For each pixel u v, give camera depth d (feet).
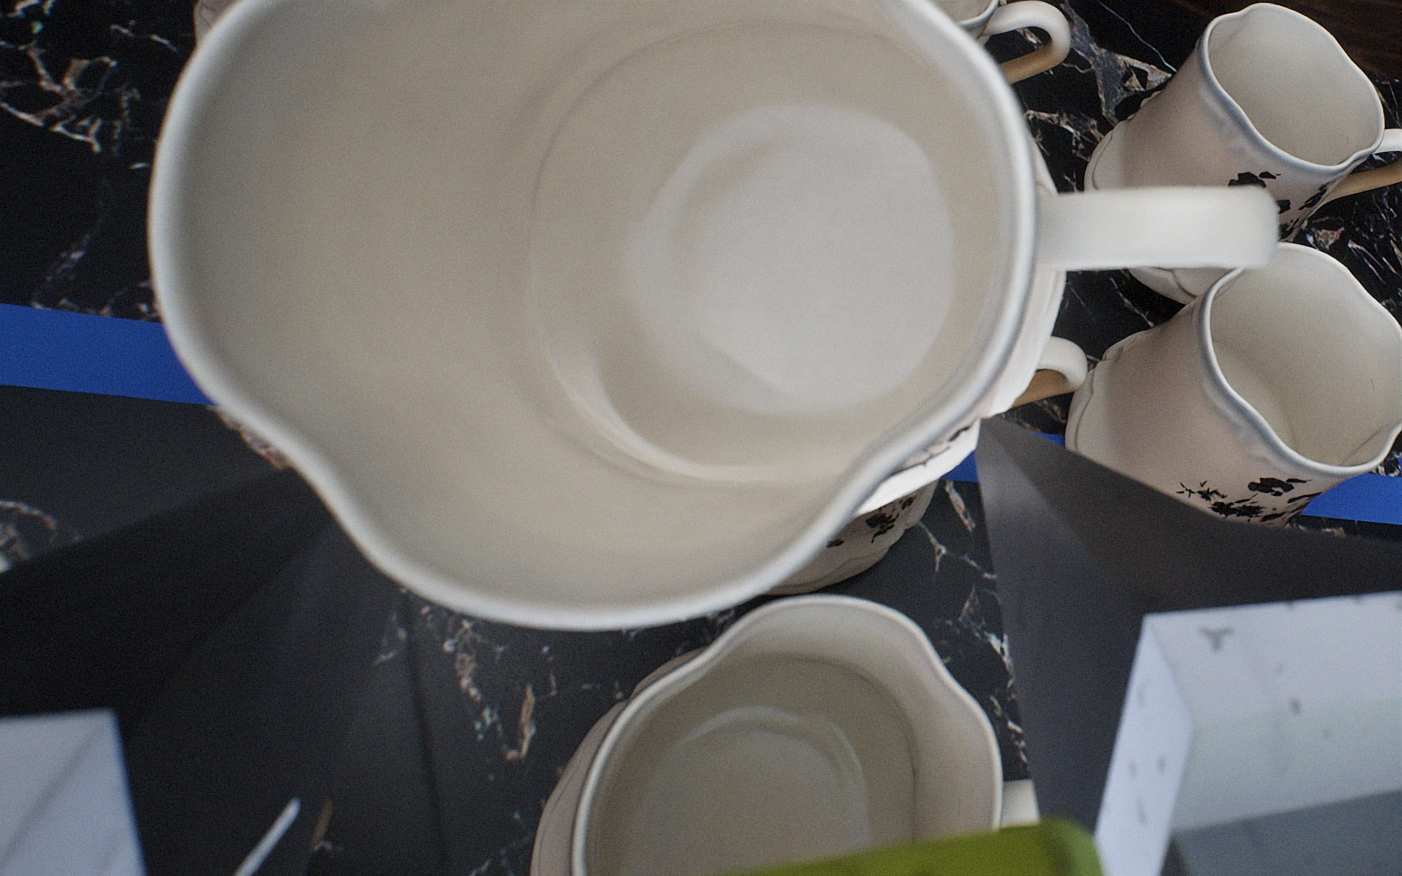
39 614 0.212
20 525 0.699
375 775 0.719
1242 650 0.256
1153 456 0.946
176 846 0.205
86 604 0.218
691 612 0.275
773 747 0.809
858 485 0.285
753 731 0.808
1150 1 1.524
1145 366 0.970
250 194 0.283
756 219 0.551
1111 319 1.204
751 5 0.440
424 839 0.714
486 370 0.383
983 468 0.436
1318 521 1.197
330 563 0.275
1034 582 0.354
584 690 0.797
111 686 0.194
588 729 0.787
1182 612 0.277
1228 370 1.173
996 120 0.311
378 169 0.335
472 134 0.384
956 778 0.662
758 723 0.812
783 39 0.532
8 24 0.841
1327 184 1.079
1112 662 0.279
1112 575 0.287
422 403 0.326
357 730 0.726
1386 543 0.335
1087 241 0.335
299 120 0.295
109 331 0.772
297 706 0.259
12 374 0.735
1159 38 1.492
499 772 0.750
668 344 0.538
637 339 0.532
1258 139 1.010
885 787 0.820
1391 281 1.461
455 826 0.725
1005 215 0.315
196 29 0.839
